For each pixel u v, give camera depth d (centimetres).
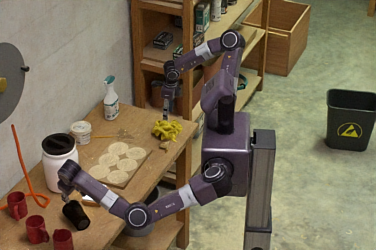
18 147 288.1
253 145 272.6
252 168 277.3
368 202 447.0
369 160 483.8
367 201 447.8
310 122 522.7
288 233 423.3
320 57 606.1
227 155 264.7
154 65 405.6
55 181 314.7
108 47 383.7
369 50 616.6
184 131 360.7
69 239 281.0
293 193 454.4
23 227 300.8
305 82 571.0
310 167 477.2
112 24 381.6
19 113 318.9
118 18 386.4
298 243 416.1
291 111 535.2
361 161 482.8
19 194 306.7
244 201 447.9
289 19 611.7
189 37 384.2
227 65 296.6
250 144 280.9
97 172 329.4
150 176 329.9
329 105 473.0
